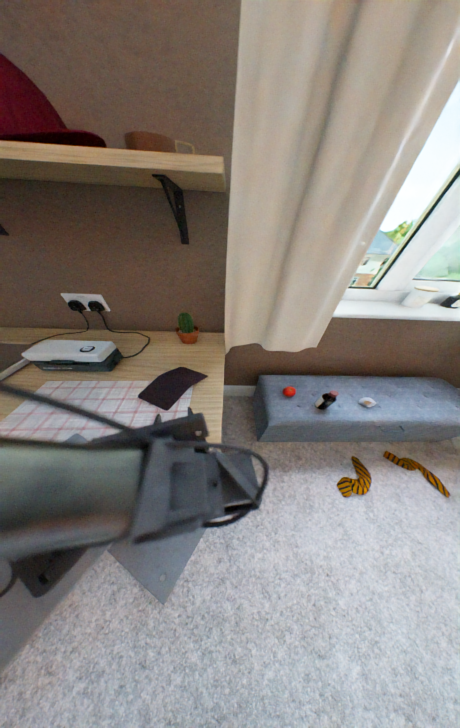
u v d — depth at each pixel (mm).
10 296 674
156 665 510
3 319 759
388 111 301
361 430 857
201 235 524
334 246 459
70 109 351
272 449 1033
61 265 587
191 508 123
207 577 643
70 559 221
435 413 816
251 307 641
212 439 398
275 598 613
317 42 261
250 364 1044
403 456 1033
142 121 364
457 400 890
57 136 284
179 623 566
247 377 1159
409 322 803
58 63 314
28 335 722
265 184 384
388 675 513
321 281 530
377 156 335
